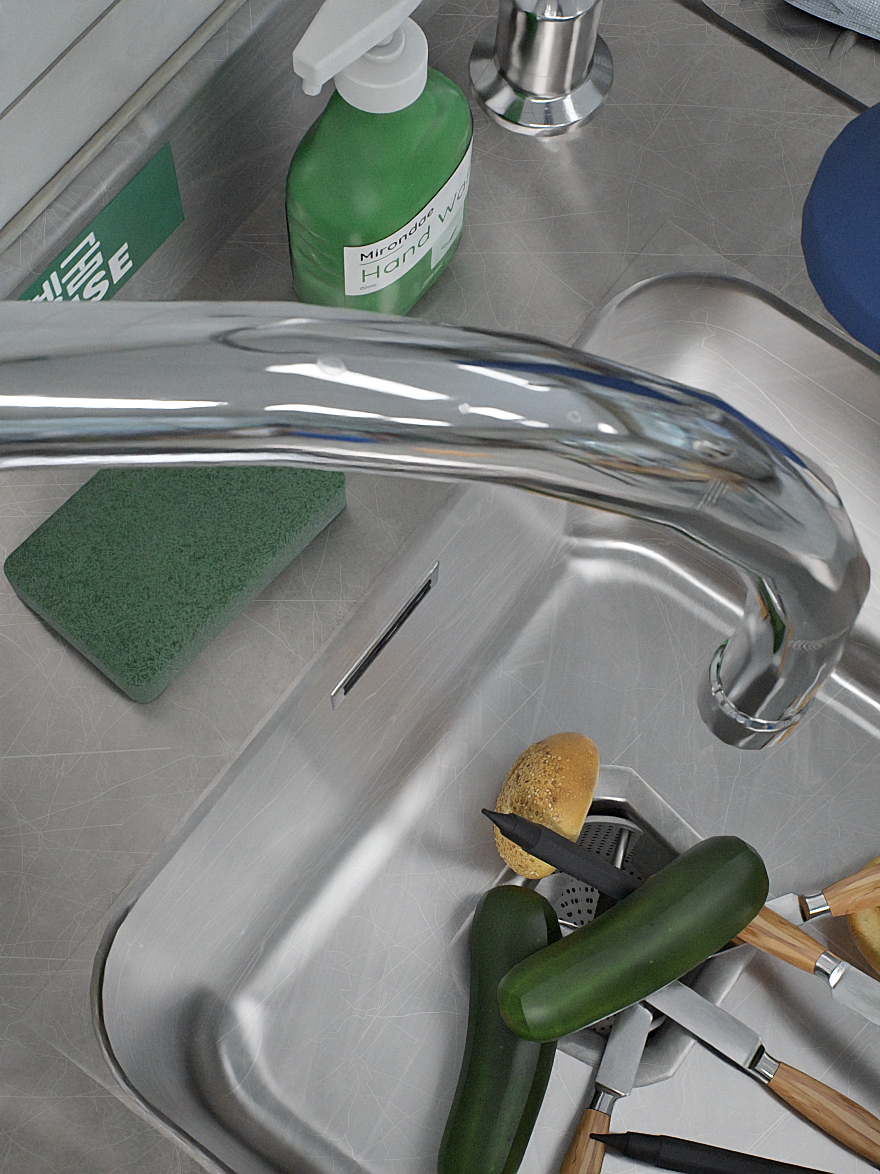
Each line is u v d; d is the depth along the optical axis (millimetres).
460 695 919
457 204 686
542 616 943
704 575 949
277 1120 849
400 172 634
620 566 956
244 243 730
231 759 654
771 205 745
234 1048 859
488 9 776
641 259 735
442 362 257
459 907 891
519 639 937
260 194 732
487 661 926
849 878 863
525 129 750
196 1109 774
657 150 753
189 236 698
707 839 853
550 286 728
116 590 650
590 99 751
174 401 244
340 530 687
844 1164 853
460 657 893
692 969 921
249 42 642
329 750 763
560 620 944
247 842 733
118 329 244
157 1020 744
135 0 588
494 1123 814
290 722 677
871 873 860
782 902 874
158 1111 614
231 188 704
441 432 258
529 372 263
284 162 733
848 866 905
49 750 652
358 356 251
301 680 666
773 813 914
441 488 694
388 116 615
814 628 357
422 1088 859
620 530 953
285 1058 861
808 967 837
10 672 662
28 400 240
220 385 245
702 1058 870
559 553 942
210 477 667
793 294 731
